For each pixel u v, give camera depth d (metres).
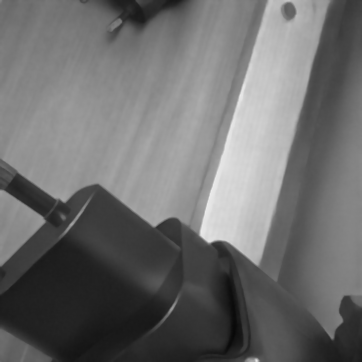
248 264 0.095
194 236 0.093
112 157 0.249
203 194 0.270
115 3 0.255
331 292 0.226
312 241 0.236
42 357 0.226
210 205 0.262
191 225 0.268
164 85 0.268
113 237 0.079
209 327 0.079
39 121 0.231
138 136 0.258
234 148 0.273
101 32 0.250
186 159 0.272
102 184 0.246
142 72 0.261
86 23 0.246
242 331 0.077
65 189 0.236
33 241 0.087
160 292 0.081
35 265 0.078
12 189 0.076
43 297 0.081
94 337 0.086
